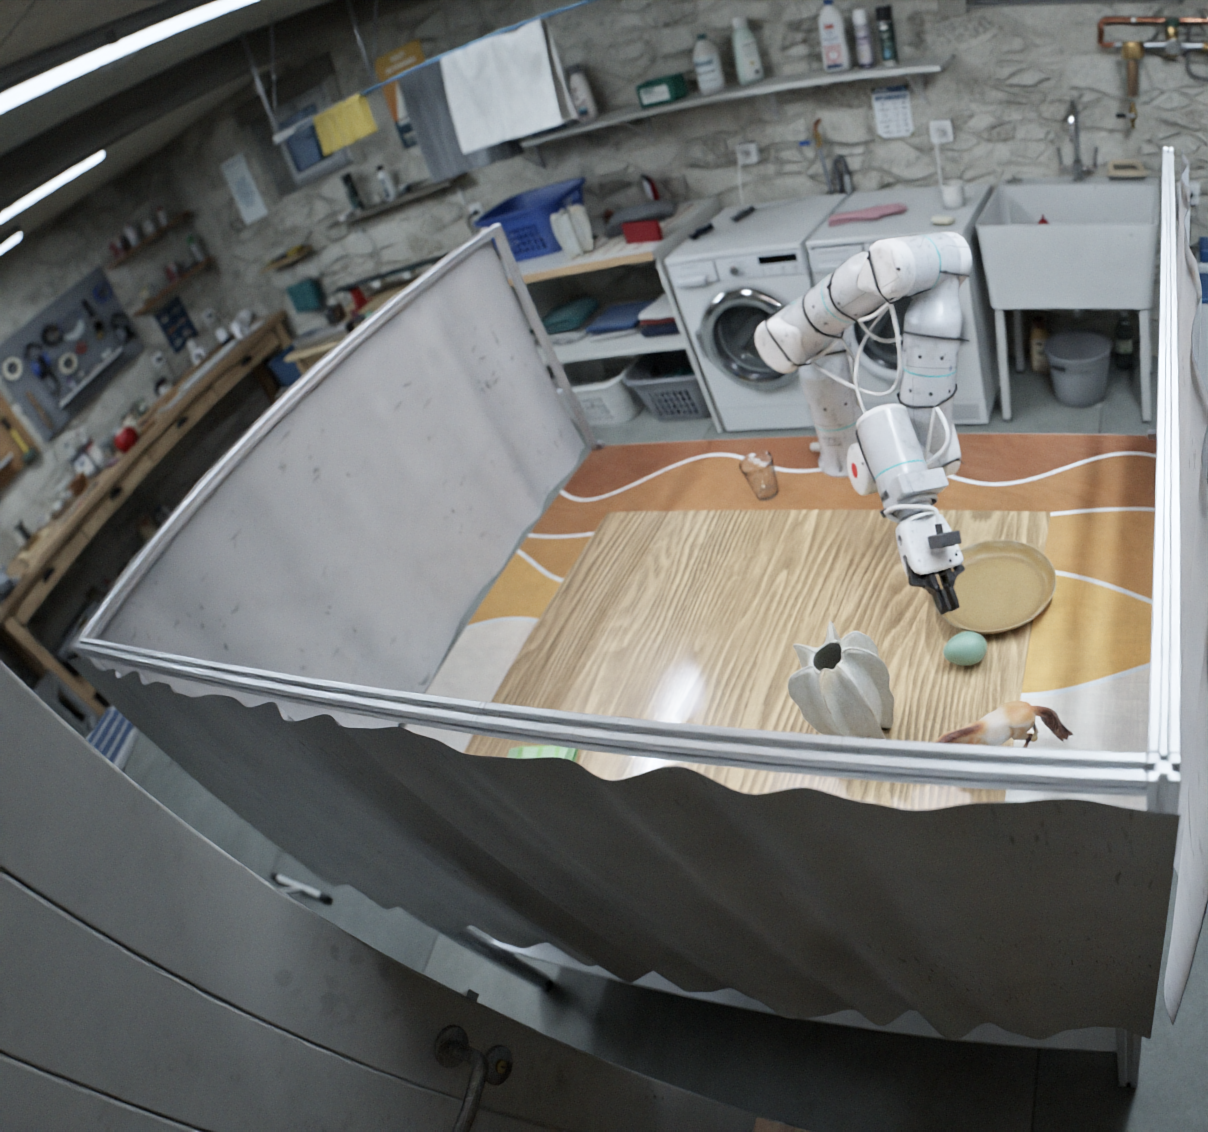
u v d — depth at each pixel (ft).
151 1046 0.867
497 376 4.921
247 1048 1.177
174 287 7.975
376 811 2.004
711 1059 4.985
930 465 4.781
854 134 8.910
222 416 9.860
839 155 9.122
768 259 8.366
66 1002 0.658
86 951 0.749
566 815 1.669
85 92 1.975
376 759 1.630
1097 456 5.784
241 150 7.258
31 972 0.585
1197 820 2.007
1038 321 10.522
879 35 7.531
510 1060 2.284
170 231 7.506
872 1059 5.087
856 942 2.142
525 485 5.330
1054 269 8.569
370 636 3.807
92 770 0.850
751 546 5.178
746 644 4.580
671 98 7.796
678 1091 3.467
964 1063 5.099
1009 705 3.785
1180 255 4.105
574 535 5.333
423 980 1.941
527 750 3.933
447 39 7.031
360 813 2.130
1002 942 2.048
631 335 9.680
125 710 1.910
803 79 7.738
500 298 4.787
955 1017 2.872
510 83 5.376
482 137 5.732
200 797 5.930
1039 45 8.080
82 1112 0.608
